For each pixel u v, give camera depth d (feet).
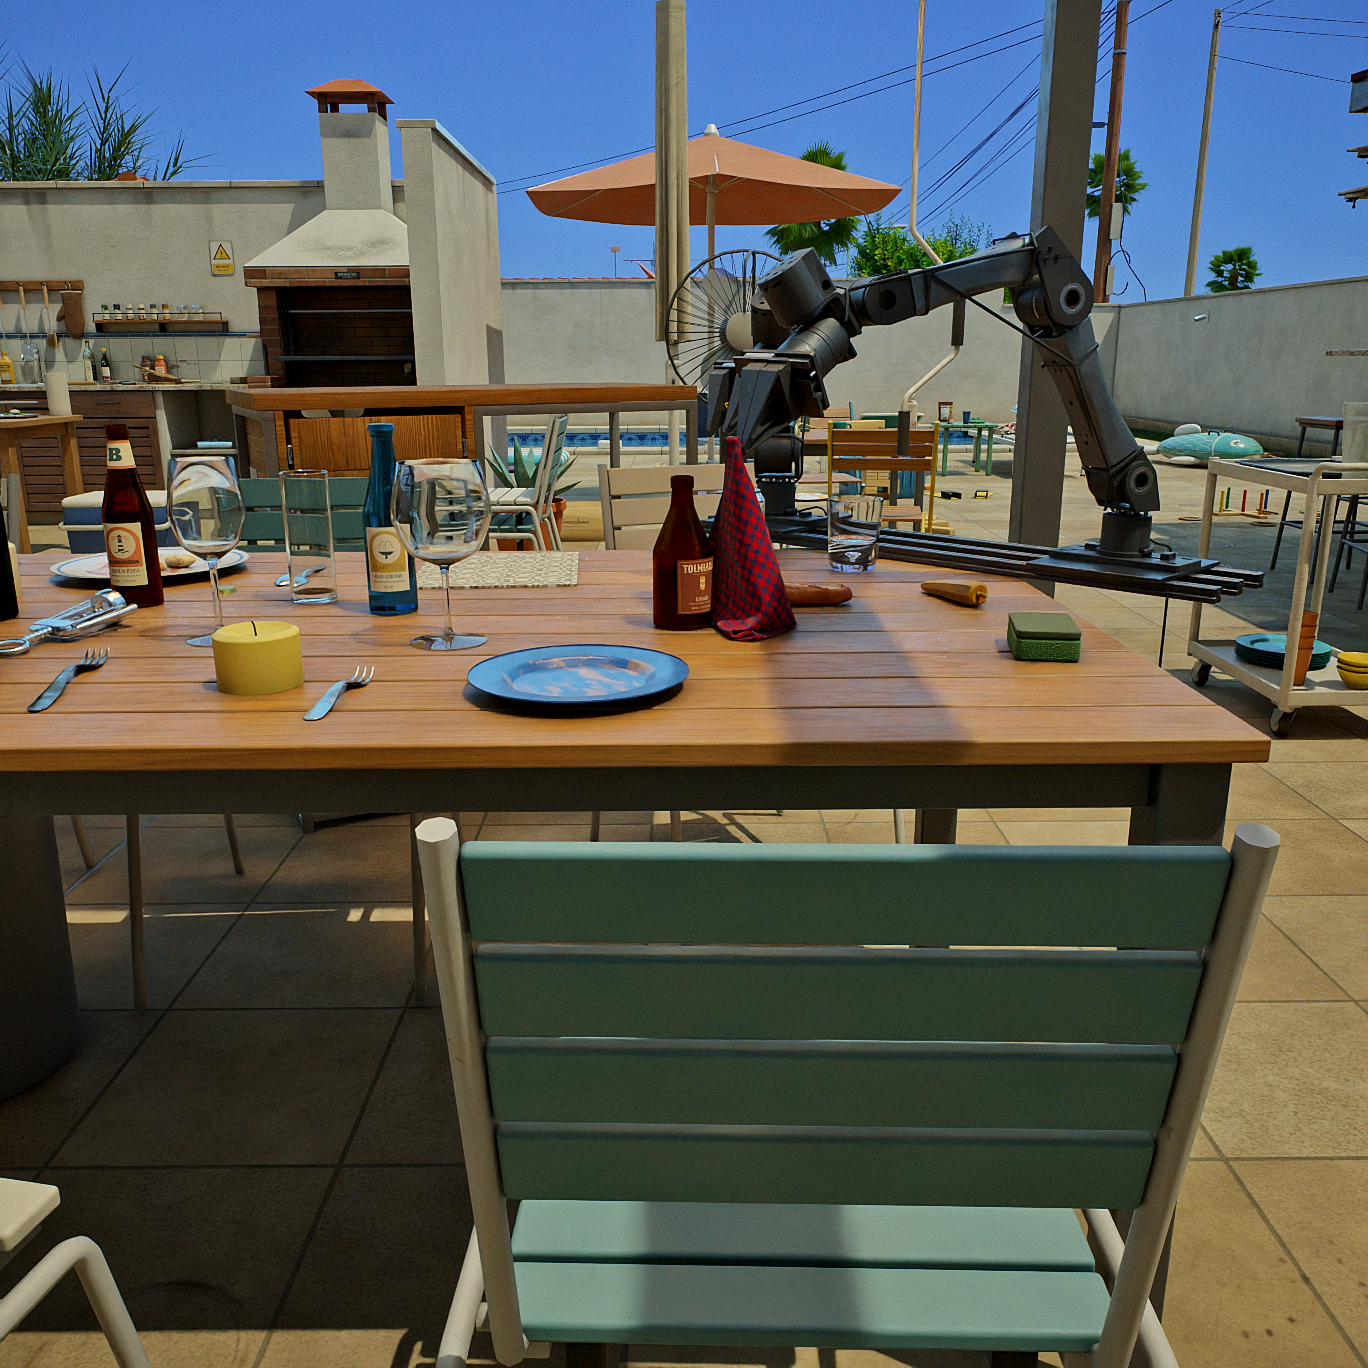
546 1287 2.588
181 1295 4.492
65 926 6.016
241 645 3.558
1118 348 59.031
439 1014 6.406
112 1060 6.003
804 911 1.836
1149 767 3.286
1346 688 11.032
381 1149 5.315
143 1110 5.601
